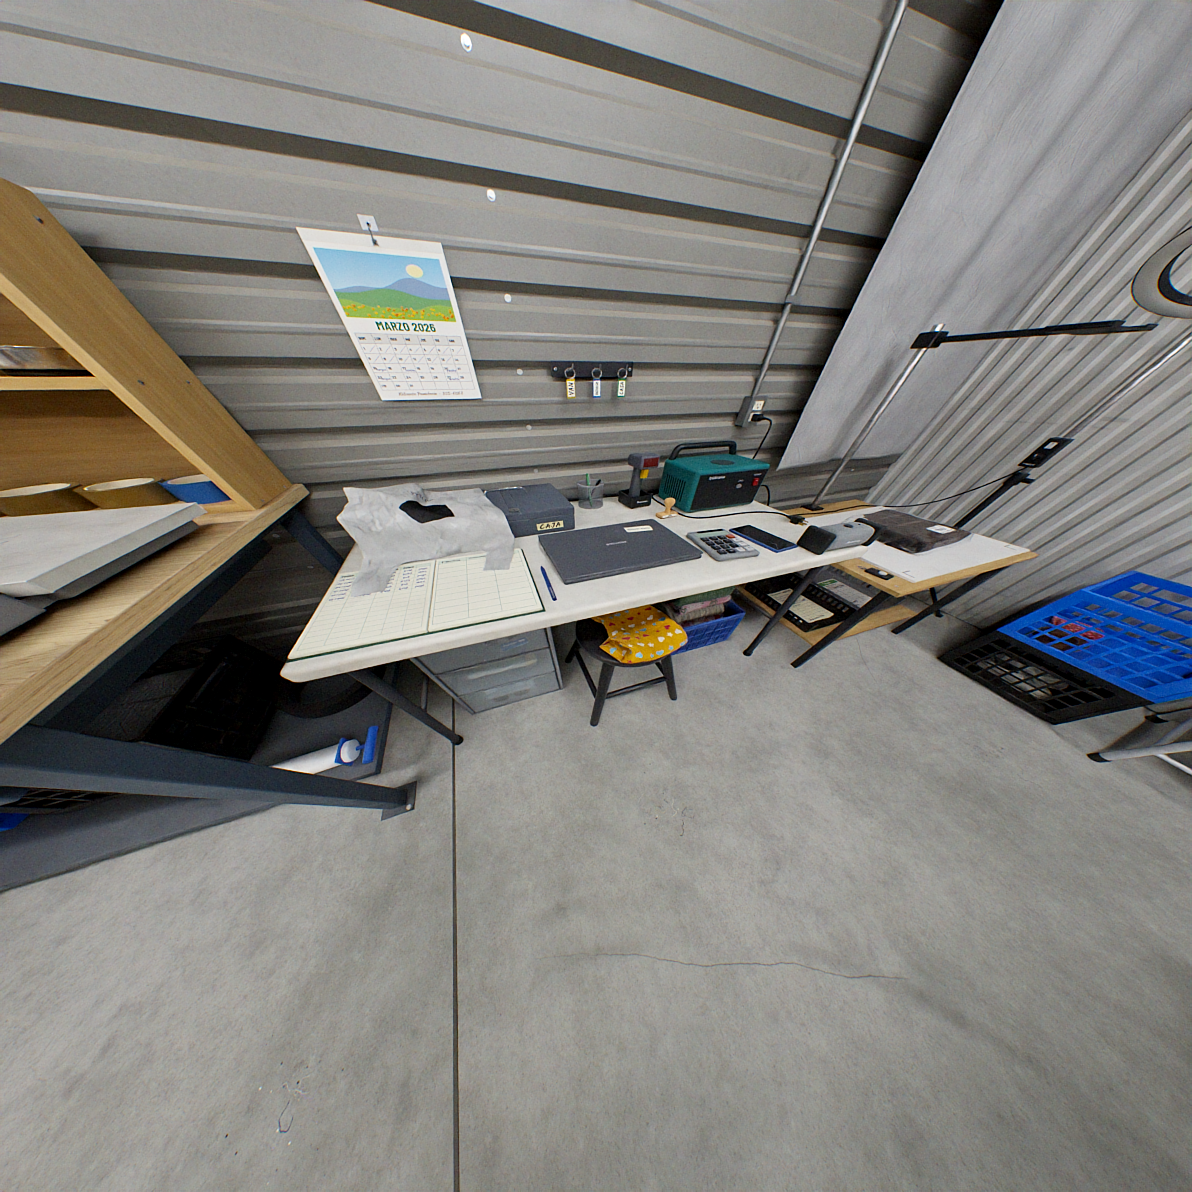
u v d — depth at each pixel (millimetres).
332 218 475
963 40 549
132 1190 419
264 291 513
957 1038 514
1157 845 726
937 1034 517
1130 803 798
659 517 867
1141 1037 515
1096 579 1043
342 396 638
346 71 396
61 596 318
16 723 241
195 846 726
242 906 644
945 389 1096
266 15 359
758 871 688
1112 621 814
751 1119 458
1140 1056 500
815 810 785
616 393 807
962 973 570
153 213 426
